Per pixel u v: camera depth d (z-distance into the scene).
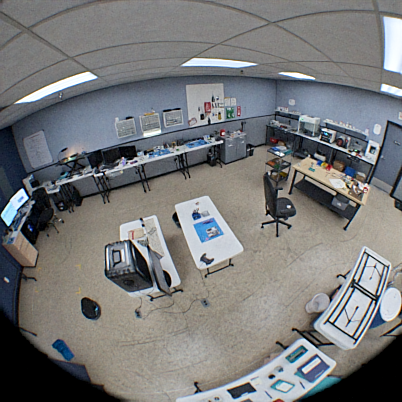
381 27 0.180
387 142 2.218
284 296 1.261
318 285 1.232
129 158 3.528
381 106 2.135
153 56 1.285
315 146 4.615
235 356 0.568
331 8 0.283
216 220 2.052
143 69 1.863
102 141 3.213
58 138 2.504
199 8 0.485
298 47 0.976
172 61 1.691
